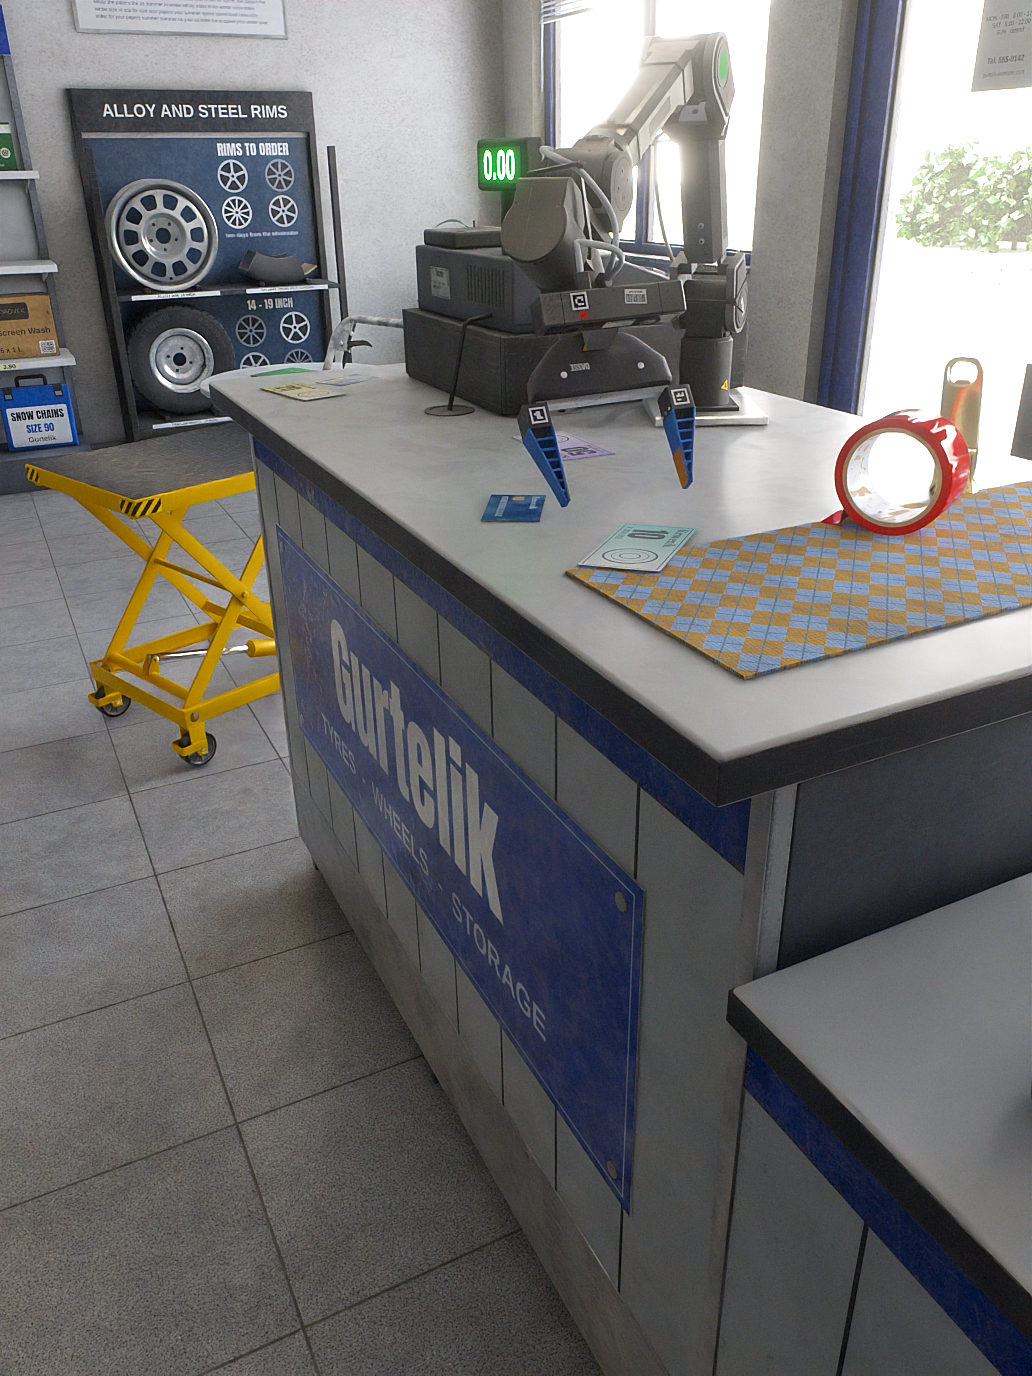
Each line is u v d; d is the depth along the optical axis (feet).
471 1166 4.756
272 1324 4.119
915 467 3.746
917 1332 2.045
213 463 7.690
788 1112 2.287
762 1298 2.566
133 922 6.332
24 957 6.063
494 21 16.552
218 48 15.051
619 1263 3.343
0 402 14.735
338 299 17.106
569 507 3.366
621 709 2.241
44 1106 5.094
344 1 15.529
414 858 4.449
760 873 2.188
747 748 1.977
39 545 12.746
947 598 2.600
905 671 2.256
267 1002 5.709
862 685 2.199
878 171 10.915
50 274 15.043
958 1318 1.922
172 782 7.773
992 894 2.473
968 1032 2.084
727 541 3.012
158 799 7.566
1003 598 2.595
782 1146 2.343
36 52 14.146
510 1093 3.974
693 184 3.996
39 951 6.108
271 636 8.468
